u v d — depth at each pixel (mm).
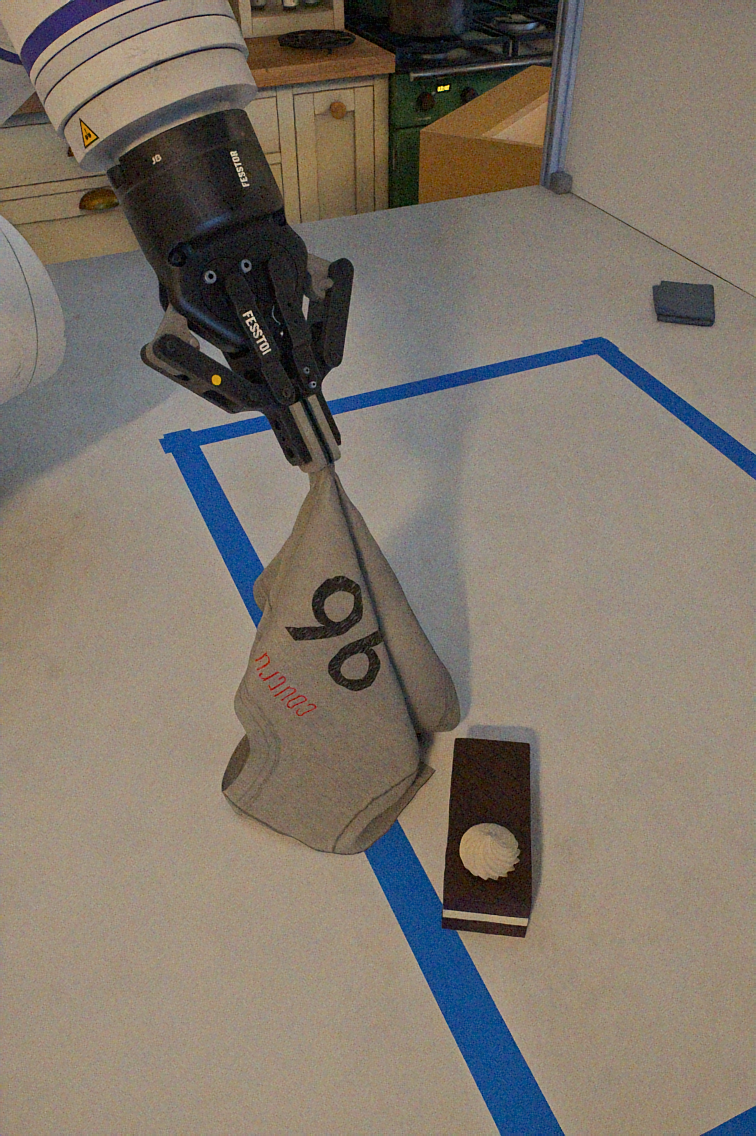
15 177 2033
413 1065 505
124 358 1128
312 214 2353
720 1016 523
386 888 585
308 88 2160
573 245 1389
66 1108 490
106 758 665
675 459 951
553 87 1488
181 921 570
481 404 1038
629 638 754
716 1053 508
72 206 2116
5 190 2041
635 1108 487
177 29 389
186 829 620
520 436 987
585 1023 521
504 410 1028
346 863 599
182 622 772
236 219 423
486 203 1530
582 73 1455
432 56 2271
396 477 931
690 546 843
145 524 875
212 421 1015
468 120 1847
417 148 2315
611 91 1403
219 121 414
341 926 566
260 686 550
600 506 891
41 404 1046
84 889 587
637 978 540
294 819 608
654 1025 520
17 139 1989
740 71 1166
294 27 2324
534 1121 483
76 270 1333
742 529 862
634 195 1418
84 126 406
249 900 580
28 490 919
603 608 781
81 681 723
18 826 623
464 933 562
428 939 559
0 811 632
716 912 571
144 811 631
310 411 476
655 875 591
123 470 944
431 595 795
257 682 549
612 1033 517
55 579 816
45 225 2126
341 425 1007
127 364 1116
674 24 1248
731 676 721
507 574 816
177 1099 493
